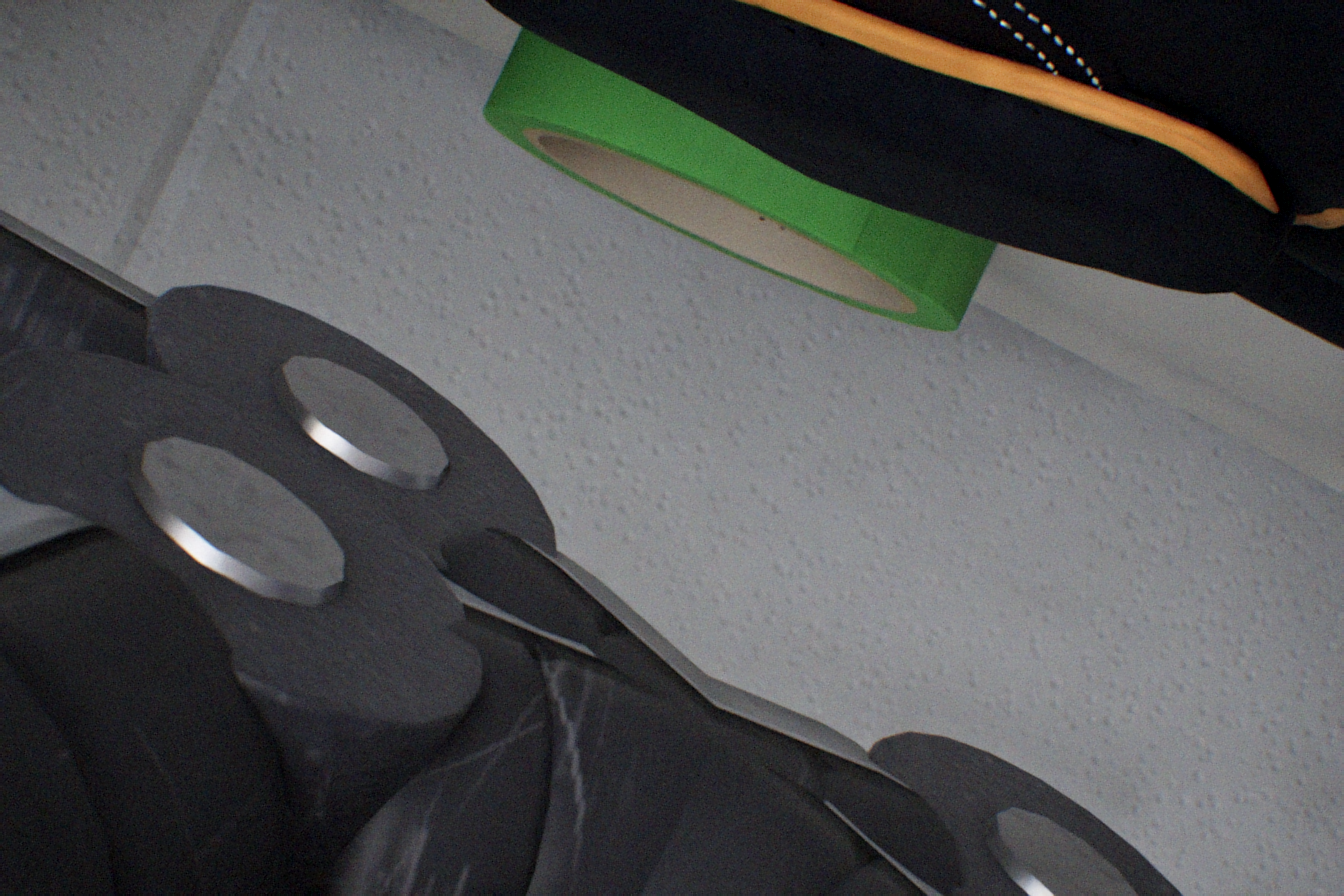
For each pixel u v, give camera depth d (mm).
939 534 834
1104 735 855
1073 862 122
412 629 105
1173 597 857
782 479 818
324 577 103
